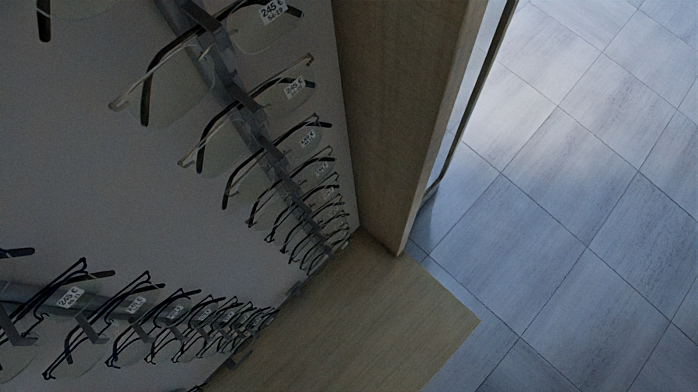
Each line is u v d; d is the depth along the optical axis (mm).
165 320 455
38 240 246
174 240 393
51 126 201
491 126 2079
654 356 1681
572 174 1985
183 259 435
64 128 209
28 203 221
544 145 2040
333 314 969
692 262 1819
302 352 940
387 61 336
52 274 278
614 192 1949
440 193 1964
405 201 601
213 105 303
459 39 250
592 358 1692
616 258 1839
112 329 408
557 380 1668
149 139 273
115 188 277
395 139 454
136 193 300
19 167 201
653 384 1640
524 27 2303
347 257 1014
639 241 1863
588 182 1970
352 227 987
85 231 279
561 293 1793
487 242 1881
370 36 324
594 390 1646
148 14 204
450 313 964
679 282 1789
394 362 930
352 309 972
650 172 1983
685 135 2054
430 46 276
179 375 722
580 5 2370
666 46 2265
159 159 296
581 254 1852
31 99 182
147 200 317
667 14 2356
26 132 191
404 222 695
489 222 1912
